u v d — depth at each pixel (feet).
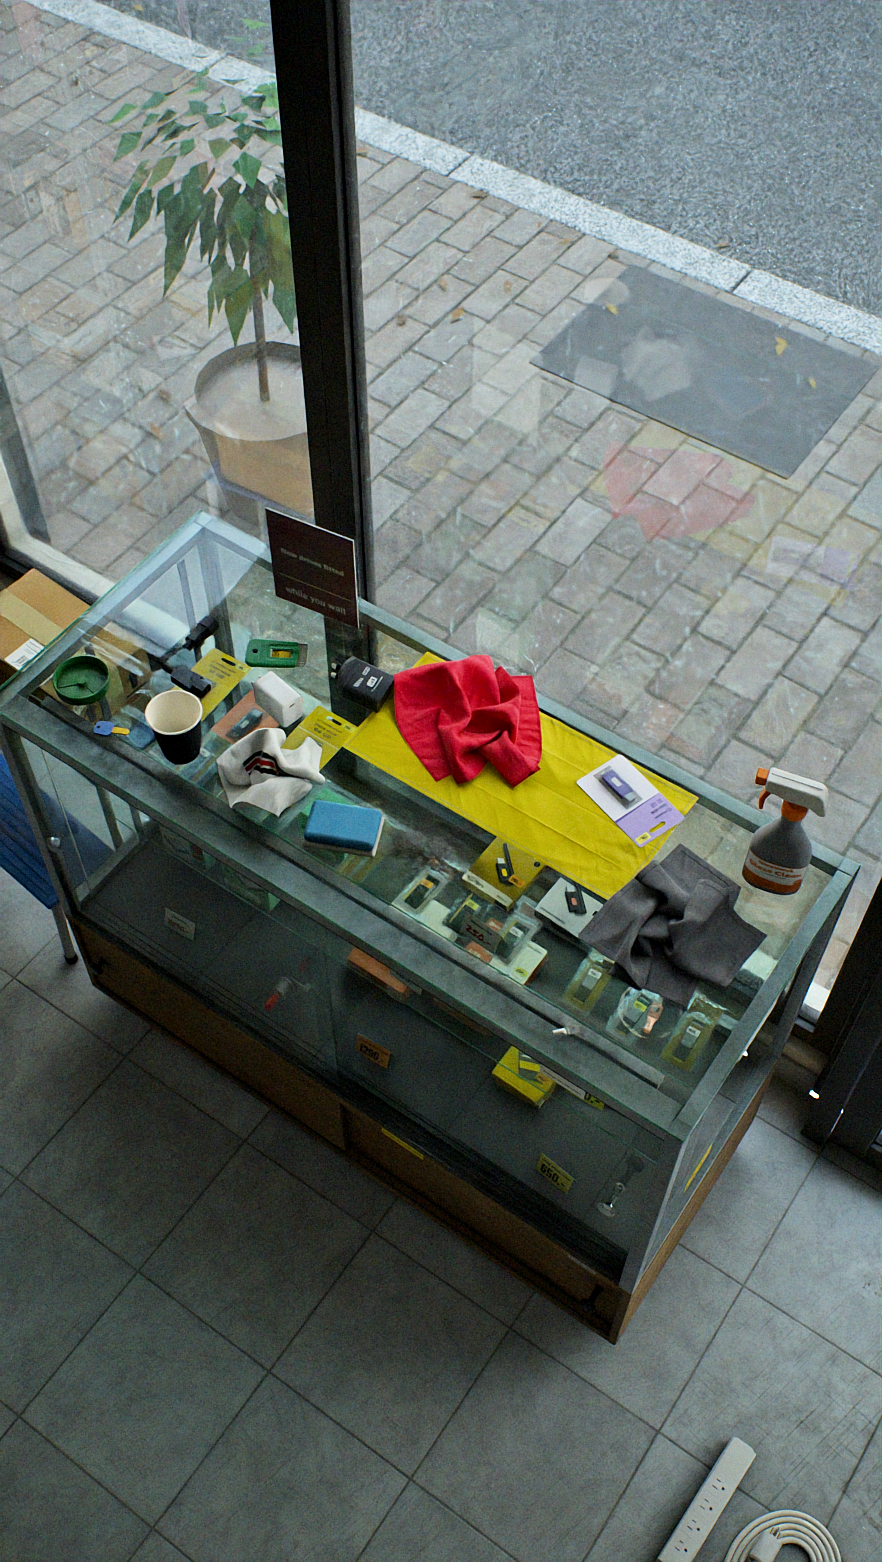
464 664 7.429
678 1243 9.051
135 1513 8.163
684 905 6.679
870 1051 8.334
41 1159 9.318
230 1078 9.395
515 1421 8.455
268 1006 7.602
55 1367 8.601
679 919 6.682
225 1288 8.870
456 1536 8.113
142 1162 9.313
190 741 7.075
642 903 6.709
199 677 7.463
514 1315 8.795
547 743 7.309
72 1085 9.606
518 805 7.096
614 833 7.010
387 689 7.375
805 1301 8.857
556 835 7.001
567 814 7.070
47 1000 9.954
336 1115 8.706
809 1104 9.578
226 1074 9.394
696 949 6.589
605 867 6.901
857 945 8.363
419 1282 8.901
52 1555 8.041
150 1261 8.958
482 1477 8.285
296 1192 9.212
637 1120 6.272
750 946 6.666
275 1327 8.742
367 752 7.270
